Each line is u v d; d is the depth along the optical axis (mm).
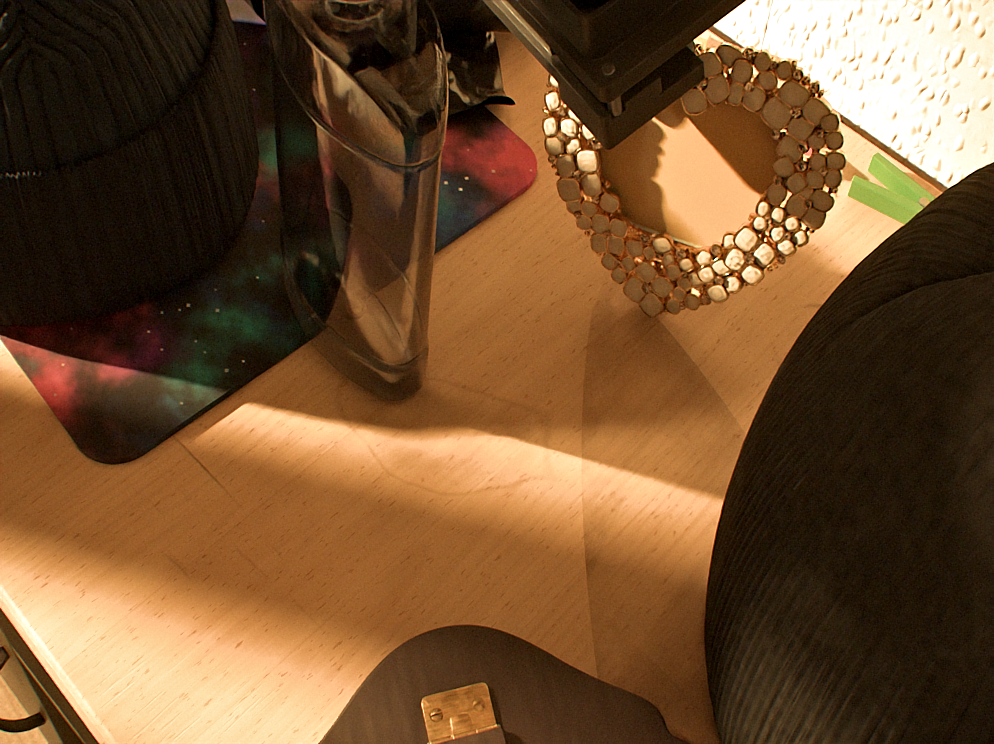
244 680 451
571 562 484
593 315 556
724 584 410
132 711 442
